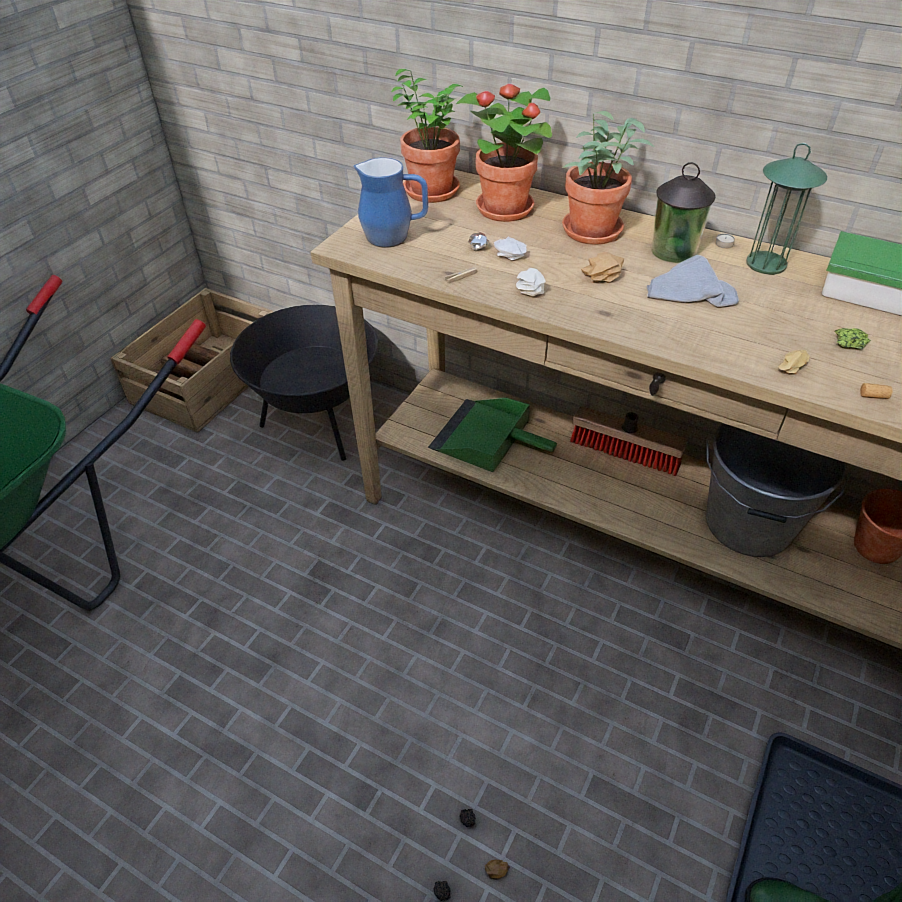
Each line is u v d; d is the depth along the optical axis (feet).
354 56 6.325
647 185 5.806
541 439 6.771
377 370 8.763
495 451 6.941
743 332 4.819
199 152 7.921
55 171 7.056
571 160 5.977
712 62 5.054
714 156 5.430
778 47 4.817
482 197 6.013
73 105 6.995
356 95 6.556
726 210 5.634
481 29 5.665
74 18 6.729
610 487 6.633
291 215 7.852
